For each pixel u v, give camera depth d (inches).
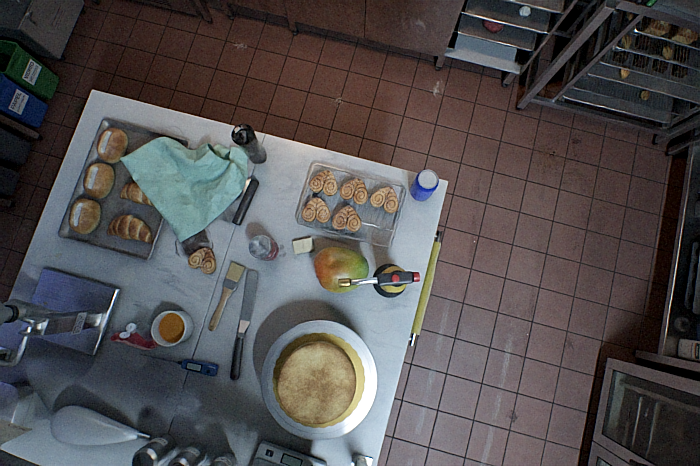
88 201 39.57
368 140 79.39
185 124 42.50
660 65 64.64
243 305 39.33
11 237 76.67
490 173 78.26
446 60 81.99
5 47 72.82
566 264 75.48
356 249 40.38
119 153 40.86
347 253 36.61
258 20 83.57
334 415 31.75
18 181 78.47
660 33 56.30
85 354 38.88
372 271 40.03
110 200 41.20
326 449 37.47
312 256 40.28
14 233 76.79
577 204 77.24
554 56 82.05
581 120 79.90
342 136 79.54
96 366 38.71
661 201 77.34
